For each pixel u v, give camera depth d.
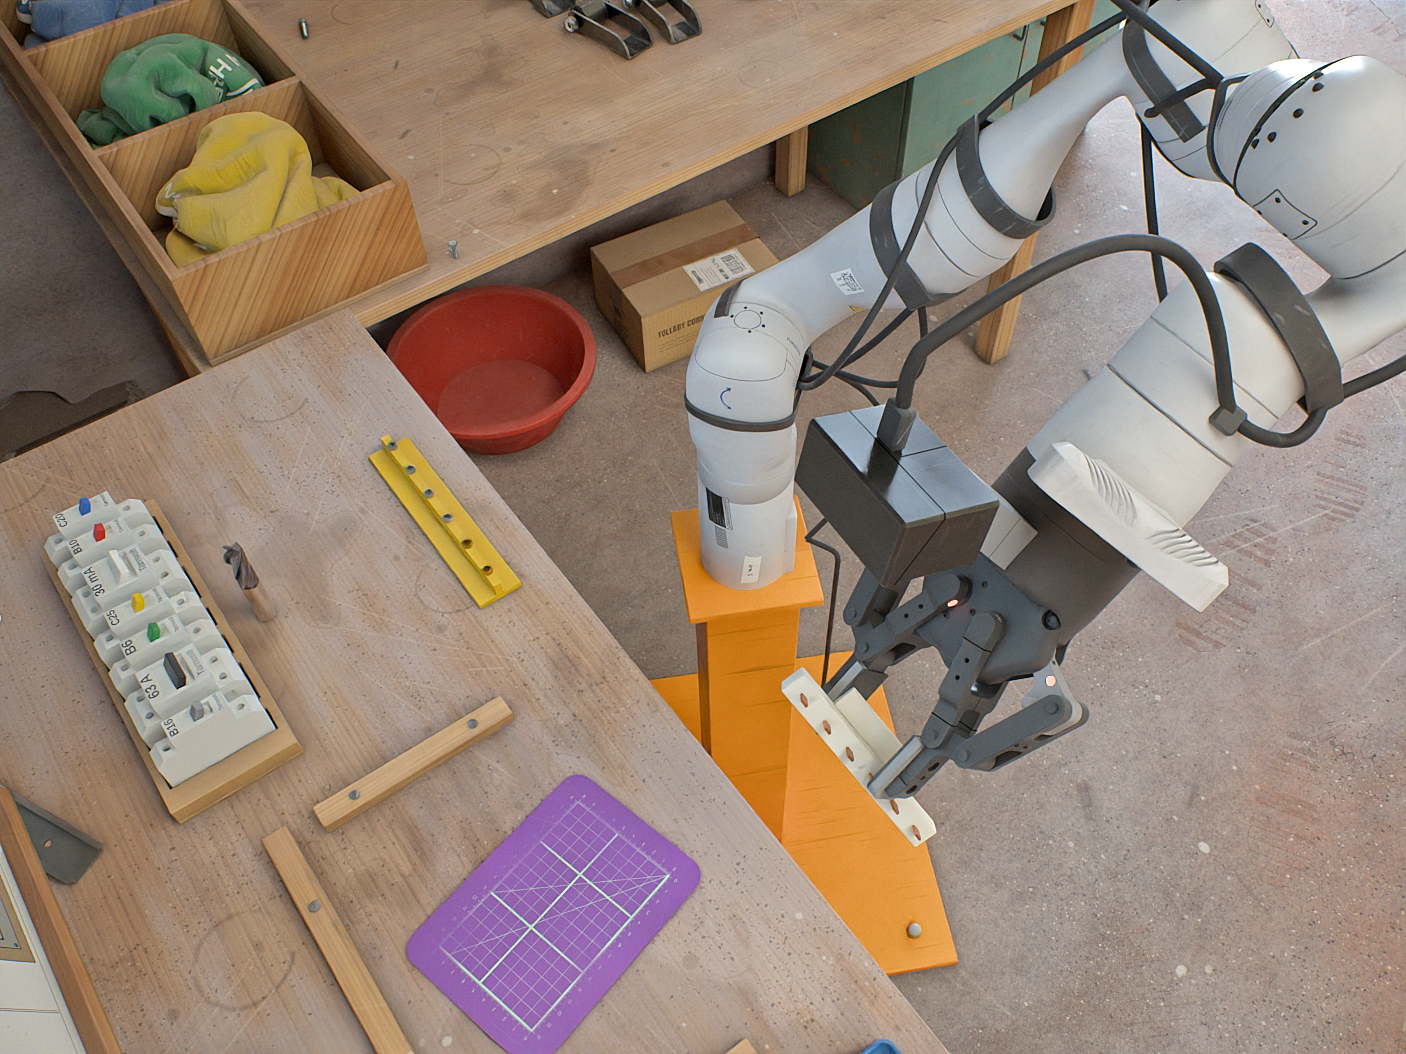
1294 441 0.505
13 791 0.931
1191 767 1.883
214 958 0.857
